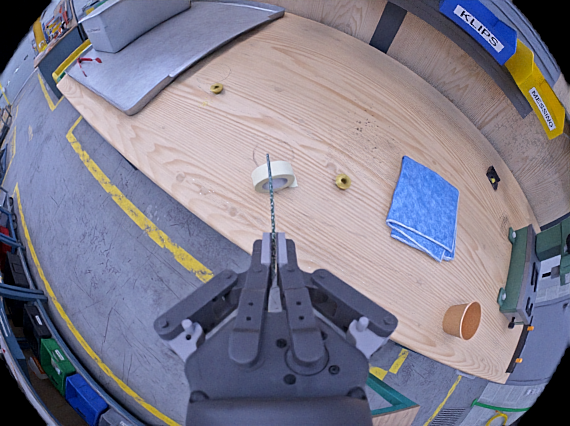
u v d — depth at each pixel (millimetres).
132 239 1128
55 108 1357
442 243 311
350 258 308
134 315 1009
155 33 433
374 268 307
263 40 432
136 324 995
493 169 392
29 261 907
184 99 359
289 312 99
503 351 268
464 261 325
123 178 1221
